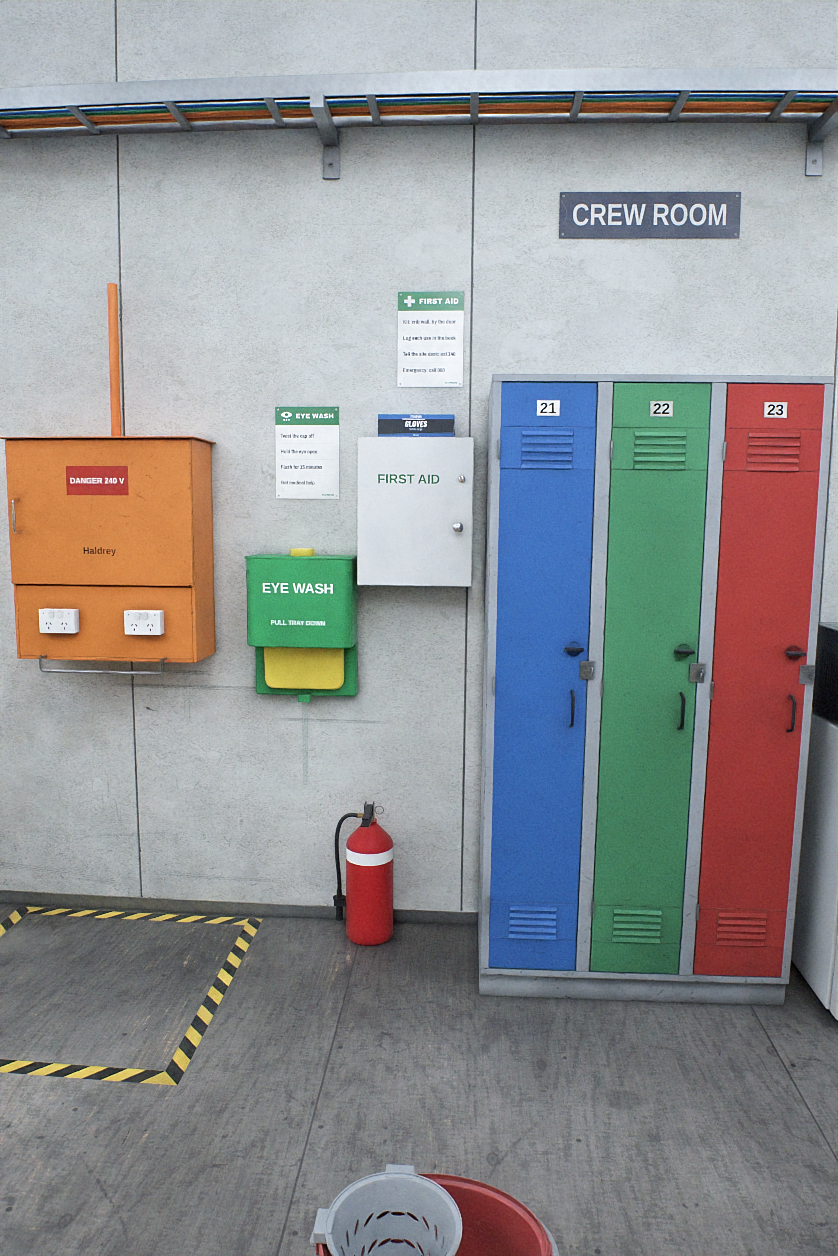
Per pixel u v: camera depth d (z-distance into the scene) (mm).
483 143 2564
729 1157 1827
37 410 2763
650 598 2265
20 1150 1823
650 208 2554
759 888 2351
